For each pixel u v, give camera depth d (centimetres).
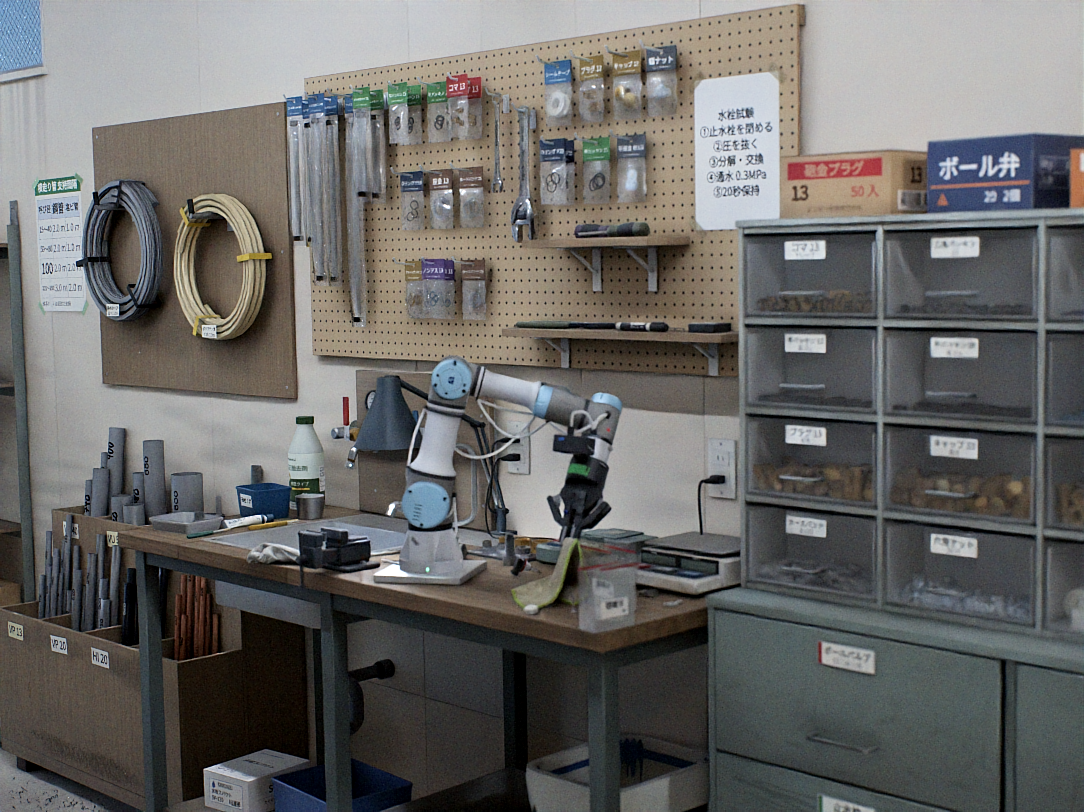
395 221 398.7
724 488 333.0
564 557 300.7
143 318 487.1
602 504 305.4
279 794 373.9
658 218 337.9
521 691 376.9
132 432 499.7
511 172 368.2
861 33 302.3
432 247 389.5
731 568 309.3
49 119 521.8
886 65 299.0
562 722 373.4
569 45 352.4
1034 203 257.0
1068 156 262.4
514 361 372.2
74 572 473.2
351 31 409.2
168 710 419.6
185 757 418.0
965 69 287.5
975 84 286.4
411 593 313.8
